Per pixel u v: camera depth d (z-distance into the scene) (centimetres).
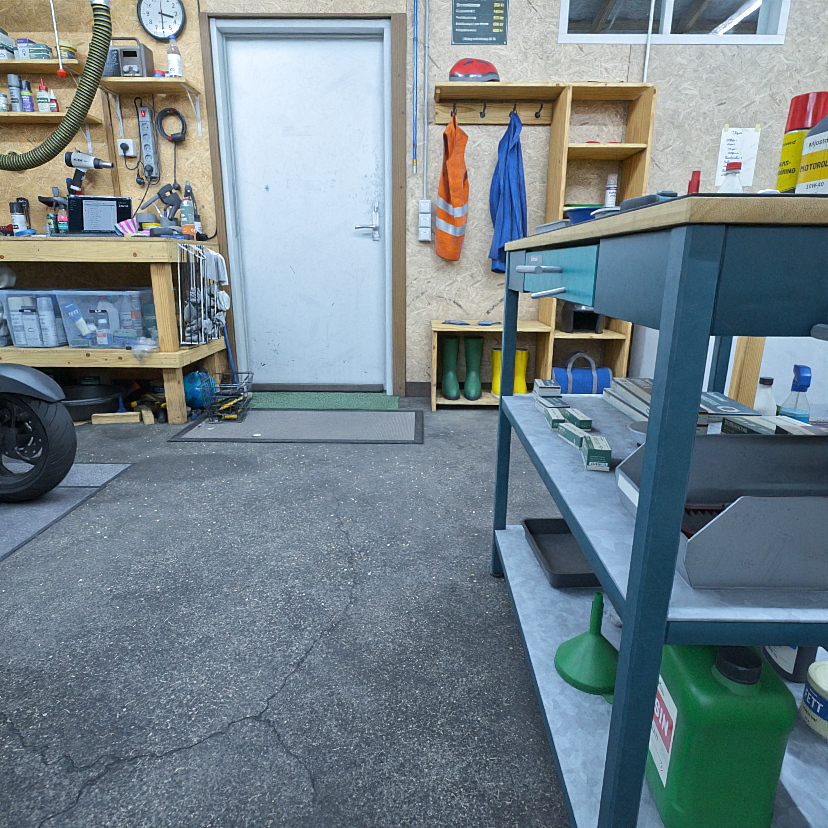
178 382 275.8
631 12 361.1
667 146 302.4
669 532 46.8
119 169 308.2
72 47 283.2
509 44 290.0
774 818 68.1
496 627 125.3
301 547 160.0
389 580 143.6
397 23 286.9
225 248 317.7
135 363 267.6
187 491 198.5
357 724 98.6
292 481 208.3
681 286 41.5
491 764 90.9
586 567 123.7
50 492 196.3
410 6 285.8
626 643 51.4
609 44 289.5
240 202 324.5
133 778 88.0
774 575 53.0
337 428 273.9
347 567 149.6
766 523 51.5
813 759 76.3
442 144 303.2
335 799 84.8
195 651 116.9
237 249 327.7
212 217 314.6
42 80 288.8
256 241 330.3
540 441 98.3
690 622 49.5
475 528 172.3
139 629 123.7
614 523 67.2
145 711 101.1
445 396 313.6
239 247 328.5
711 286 41.3
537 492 199.9
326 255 332.1
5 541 161.7
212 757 91.8
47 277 324.5
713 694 60.0
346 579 143.9
